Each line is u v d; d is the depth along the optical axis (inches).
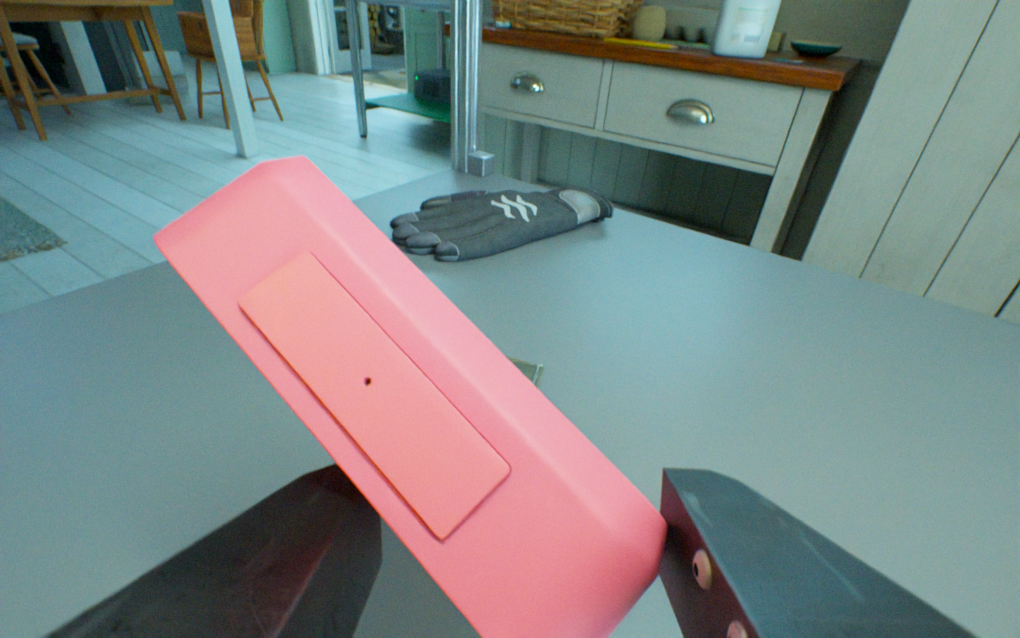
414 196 25.25
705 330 16.74
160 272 17.61
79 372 13.17
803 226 56.83
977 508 11.35
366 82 206.92
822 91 36.61
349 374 3.91
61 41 145.06
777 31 46.99
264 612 2.77
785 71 36.73
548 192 23.93
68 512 9.87
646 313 17.40
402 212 23.45
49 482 10.40
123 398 12.50
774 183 40.92
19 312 15.16
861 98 49.19
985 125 31.18
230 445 11.49
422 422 3.81
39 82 162.17
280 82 196.23
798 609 2.82
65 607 8.44
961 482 11.96
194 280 4.20
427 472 3.69
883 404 14.16
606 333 16.22
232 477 10.78
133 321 15.15
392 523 3.62
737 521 3.64
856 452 12.56
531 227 20.85
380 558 4.57
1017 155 30.95
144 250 77.31
